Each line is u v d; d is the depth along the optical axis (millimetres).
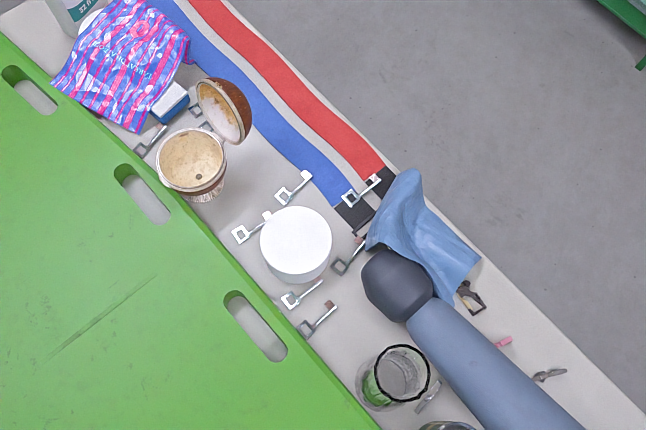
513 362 867
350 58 1952
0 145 918
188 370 805
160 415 783
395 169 974
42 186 895
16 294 835
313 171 963
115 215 882
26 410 780
